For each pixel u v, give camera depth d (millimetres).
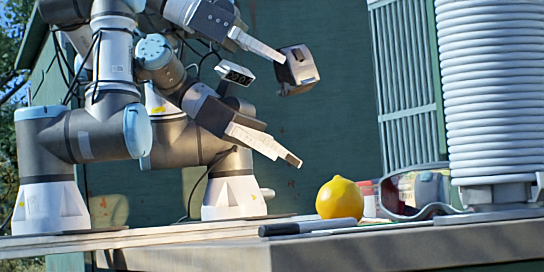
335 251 1407
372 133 3510
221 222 2978
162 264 2105
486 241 1434
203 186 3431
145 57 2832
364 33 3520
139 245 2740
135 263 2414
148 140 2638
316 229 1966
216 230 2969
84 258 3375
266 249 1403
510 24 1530
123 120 2586
